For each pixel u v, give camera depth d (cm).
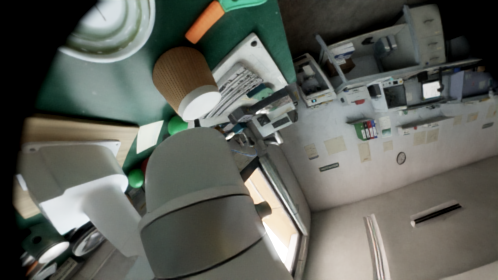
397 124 77.4
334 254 170.3
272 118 86.3
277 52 11.3
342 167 192.0
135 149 11.9
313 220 271.1
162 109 11.1
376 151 135.6
